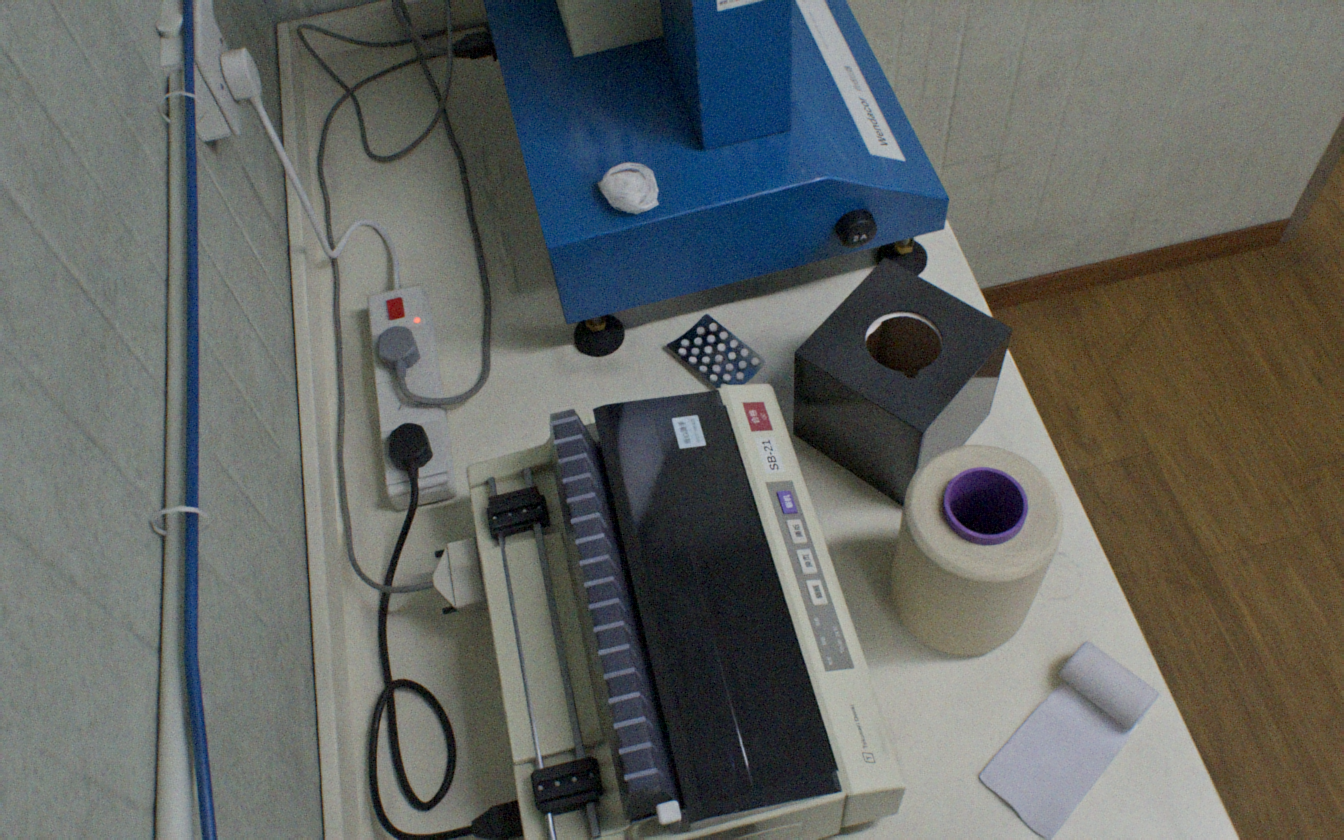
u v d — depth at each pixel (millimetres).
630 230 1049
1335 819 1730
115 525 675
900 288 1031
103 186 776
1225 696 1840
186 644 673
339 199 1342
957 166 1920
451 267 1272
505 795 965
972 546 868
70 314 680
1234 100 1927
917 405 966
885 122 1153
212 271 967
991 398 1079
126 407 729
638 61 1157
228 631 815
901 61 1709
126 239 793
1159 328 2211
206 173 1013
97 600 634
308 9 1443
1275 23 1802
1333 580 1921
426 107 1409
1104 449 2088
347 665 1037
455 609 989
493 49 1287
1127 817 909
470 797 967
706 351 1176
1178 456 2067
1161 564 1965
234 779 765
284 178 1305
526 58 1176
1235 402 2112
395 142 1382
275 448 1030
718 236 1083
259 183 1188
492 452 1142
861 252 1227
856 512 1069
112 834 591
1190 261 2270
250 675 839
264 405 1027
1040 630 994
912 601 947
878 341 1130
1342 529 1966
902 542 916
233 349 975
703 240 1083
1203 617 1910
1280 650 1869
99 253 742
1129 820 908
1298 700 1826
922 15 1647
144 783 638
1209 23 1773
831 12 1248
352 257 1293
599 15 1134
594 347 1185
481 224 1300
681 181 1067
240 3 1287
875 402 973
